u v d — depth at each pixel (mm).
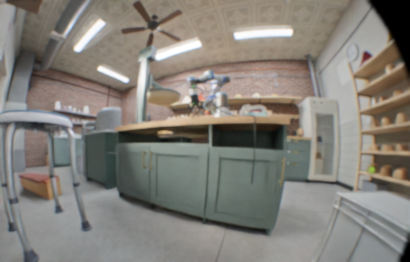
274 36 1569
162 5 1351
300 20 946
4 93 1239
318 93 1666
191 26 1820
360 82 606
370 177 583
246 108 925
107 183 1590
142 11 1259
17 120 344
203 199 890
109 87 4509
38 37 1305
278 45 1762
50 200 1015
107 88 4436
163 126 1039
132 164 1248
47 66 2020
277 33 1428
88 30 1656
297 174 1827
